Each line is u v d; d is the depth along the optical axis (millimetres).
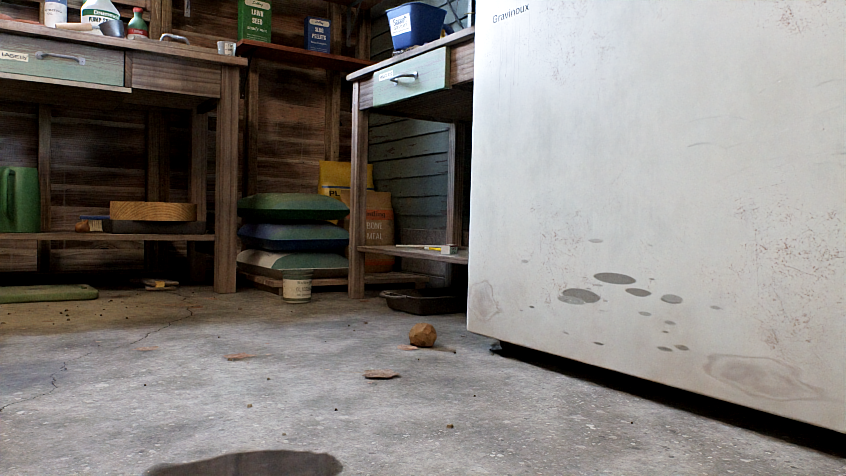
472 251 1444
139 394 1038
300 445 827
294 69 3110
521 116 1307
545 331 1246
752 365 898
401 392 1092
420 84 1898
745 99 909
